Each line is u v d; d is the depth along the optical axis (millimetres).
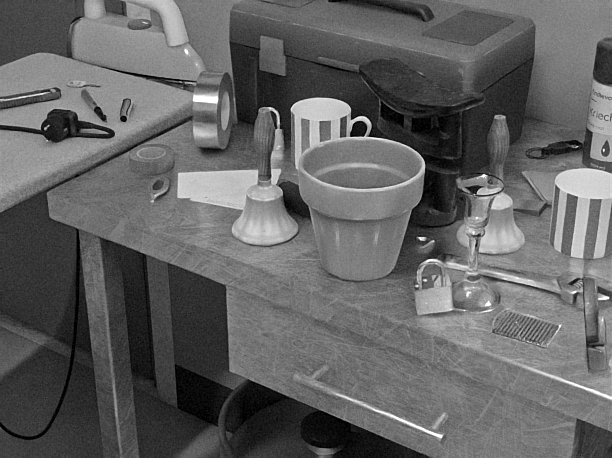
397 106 1347
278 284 1278
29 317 2752
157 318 2406
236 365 1396
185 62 1842
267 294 1295
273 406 1948
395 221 1221
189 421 2450
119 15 1941
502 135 1277
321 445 1792
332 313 1246
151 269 2352
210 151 1576
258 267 1292
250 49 1593
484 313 1206
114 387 1604
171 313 2371
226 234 1361
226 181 1487
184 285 2310
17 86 1799
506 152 1290
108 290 1532
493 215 1314
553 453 1158
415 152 1261
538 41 1630
